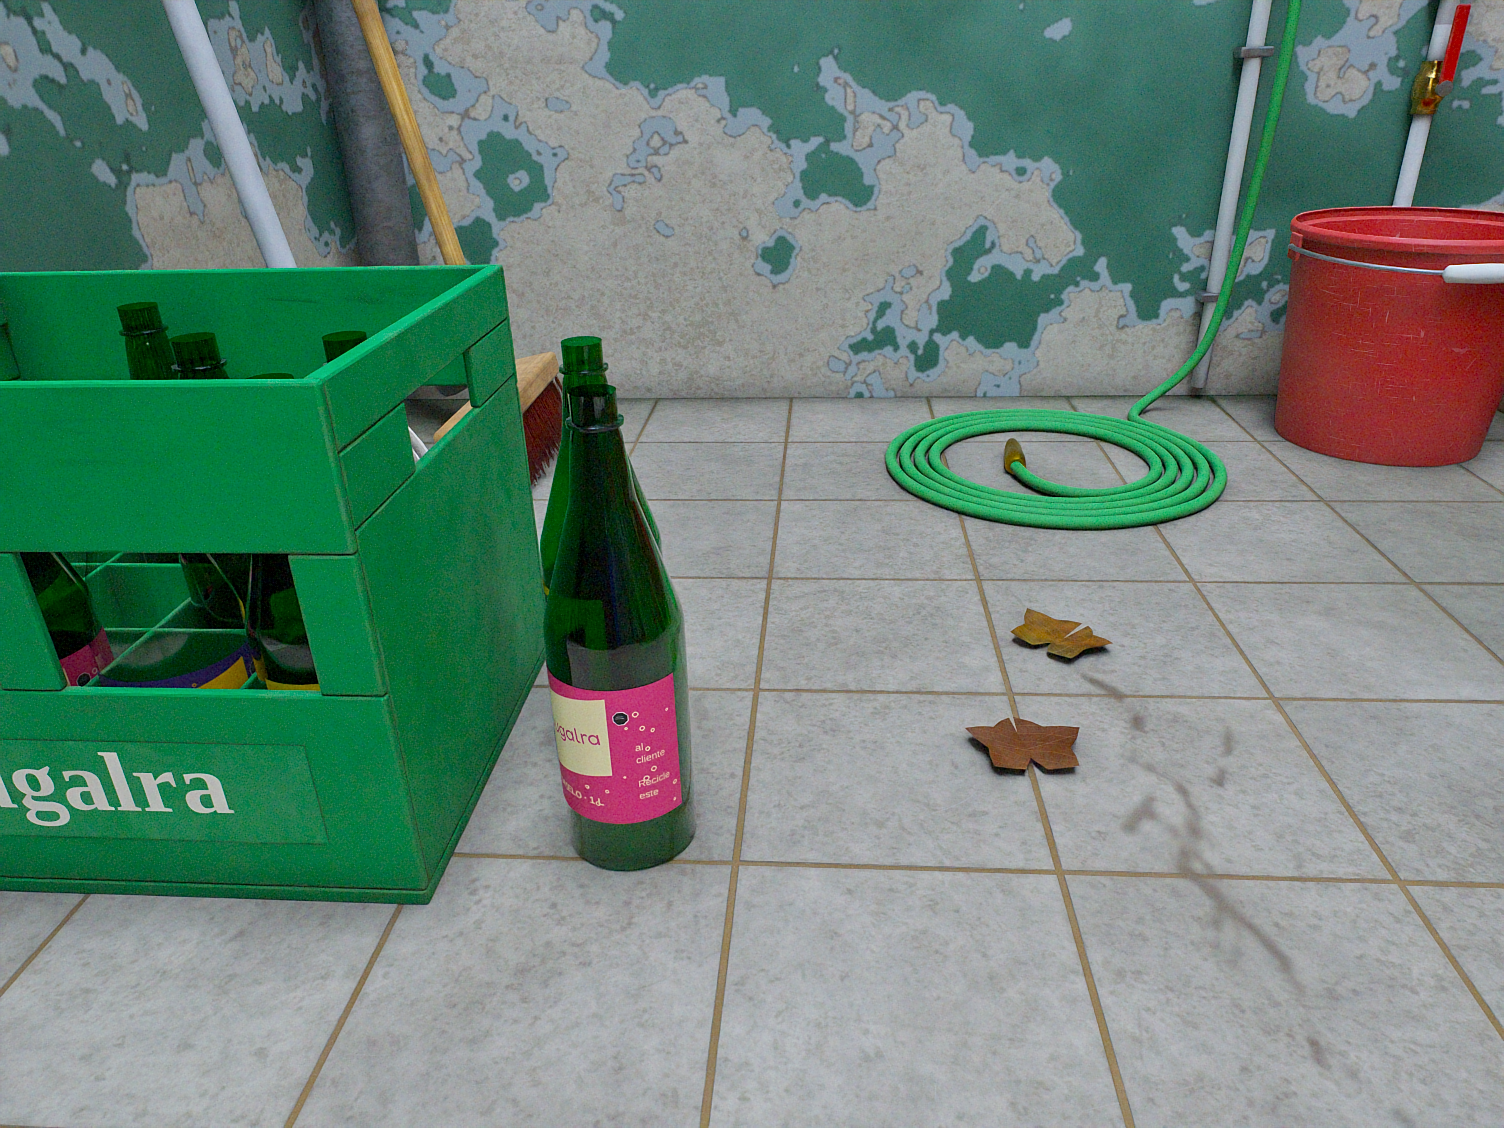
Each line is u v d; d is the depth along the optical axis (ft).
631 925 2.005
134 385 1.625
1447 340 3.780
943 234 4.703
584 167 4.688
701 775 2.419
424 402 5.176
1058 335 4.864
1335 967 1.866
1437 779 2.333
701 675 2.813
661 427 4.731
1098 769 2.398
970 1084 1.676
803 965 1.904
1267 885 2.052
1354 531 3.524
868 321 4.899
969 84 4.428
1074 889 2.058
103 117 3.092
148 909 2.078
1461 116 4.347
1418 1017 1.766
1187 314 4.780
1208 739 2.490
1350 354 3.960
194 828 2.020
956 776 2.390
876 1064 1.713
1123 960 1.895
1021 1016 1.791
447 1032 1.794
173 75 3.419
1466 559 3.311
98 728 1.930
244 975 1.920
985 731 2.504
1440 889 2.032
